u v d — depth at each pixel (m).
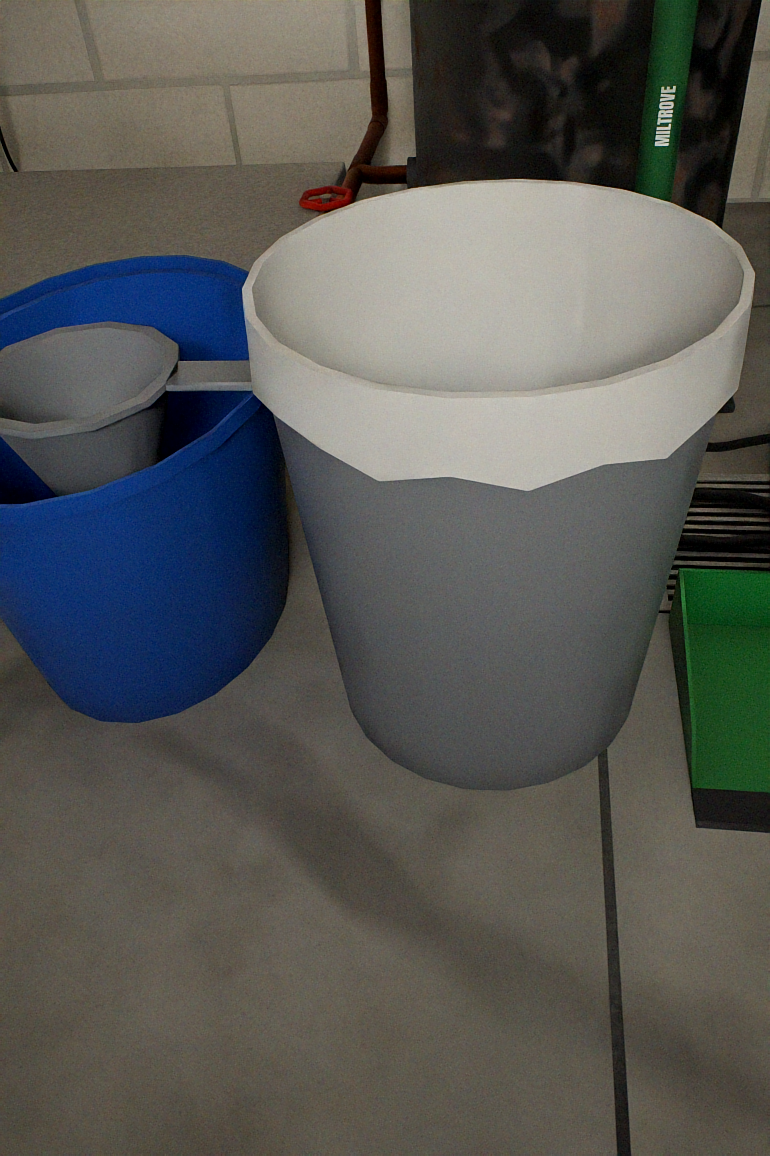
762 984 0.549
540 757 0.634
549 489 0.457
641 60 0.895
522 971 0.565
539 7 0.875
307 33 1.357
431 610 0.532
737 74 0.965
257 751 0.705
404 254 0.639
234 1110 0.518
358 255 0.622
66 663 0.672
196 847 0.647
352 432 0.453
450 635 0.542
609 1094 0.511
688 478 0.518
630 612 0.563
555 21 0.878
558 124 0.937
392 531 0.496
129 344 0.686
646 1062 0.521
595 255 0.621
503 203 0.625
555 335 0.668
